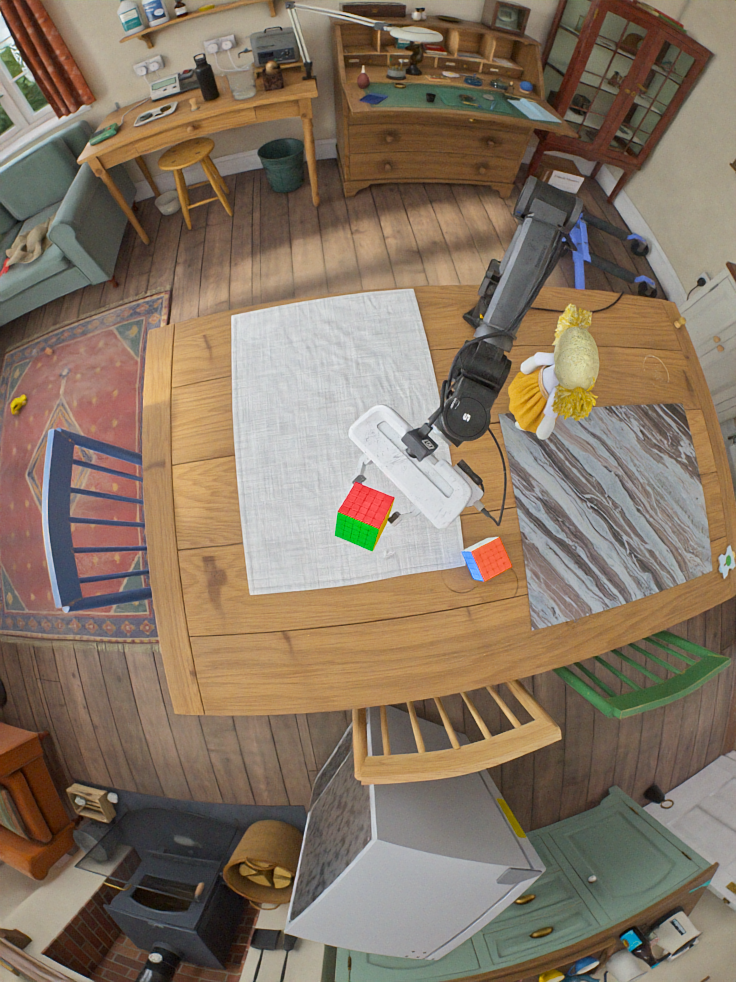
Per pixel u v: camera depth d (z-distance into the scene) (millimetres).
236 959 716
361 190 1750
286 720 1380
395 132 1303
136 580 1455
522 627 711
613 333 806
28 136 928
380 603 721
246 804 1313
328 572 728
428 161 1500
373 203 1732
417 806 718
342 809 825
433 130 1287
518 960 453
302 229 1704
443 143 1371
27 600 1435
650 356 798
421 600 721
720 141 688
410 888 522
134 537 1481
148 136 1018
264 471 756
